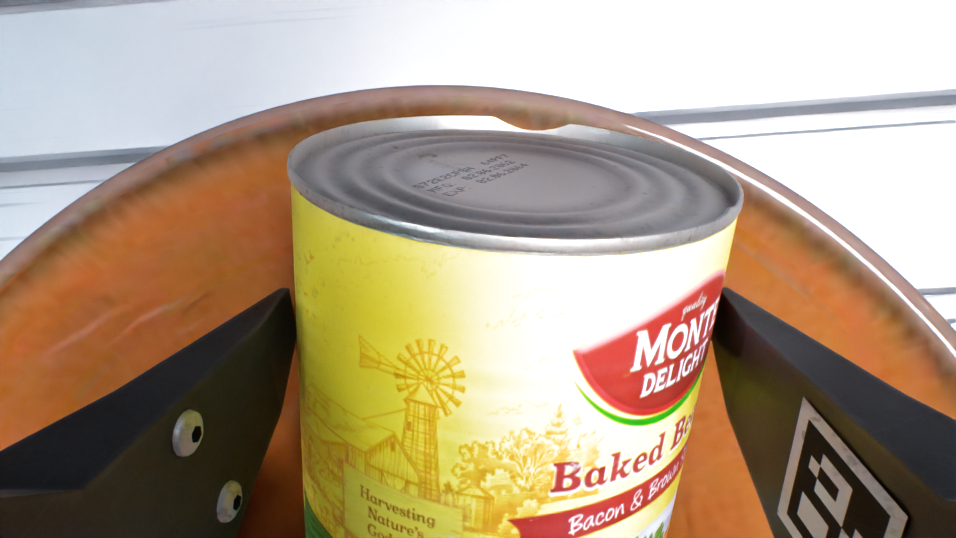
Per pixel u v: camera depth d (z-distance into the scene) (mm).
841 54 226
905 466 75
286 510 197
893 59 224
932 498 72
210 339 107
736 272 160
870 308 149
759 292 160
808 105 226
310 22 237
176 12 241
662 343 102
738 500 177
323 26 237
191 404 93
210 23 239
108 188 158
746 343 109
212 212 167
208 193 164
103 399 91
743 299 118
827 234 148
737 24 229
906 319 146
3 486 75
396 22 236
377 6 237
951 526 70
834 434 87
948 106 233
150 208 162
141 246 166
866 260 146
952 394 145
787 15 228
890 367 151
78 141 236
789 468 99
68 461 79
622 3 232
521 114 156
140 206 161
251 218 170
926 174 219
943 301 225
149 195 161
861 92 224
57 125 238
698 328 108
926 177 219
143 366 178
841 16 227
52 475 76
